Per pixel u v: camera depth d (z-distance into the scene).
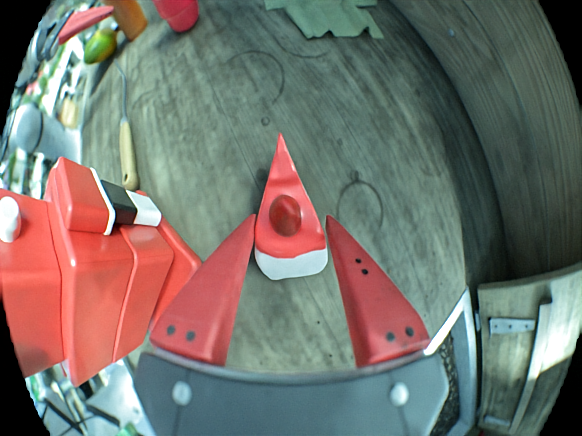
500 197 0.222
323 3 0.231
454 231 0.216
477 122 0.224
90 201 0.061
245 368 0.186
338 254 0.109
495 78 0.136
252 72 0.215
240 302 0.193
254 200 0.202
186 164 0.201
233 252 0.105
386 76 0.228
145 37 0.215
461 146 0.231
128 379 0.283
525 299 0.092
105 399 0.169
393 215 0.210
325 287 0.199
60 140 0.199
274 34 0.223
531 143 0.103
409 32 0.247
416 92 0.231
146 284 0.118
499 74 0.123
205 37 0.218
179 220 0.195
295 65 0.220
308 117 0.214
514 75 0.090
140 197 0.134
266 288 0.196
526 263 0.161
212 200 0.200
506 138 0.164
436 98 0.234
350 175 0.211
